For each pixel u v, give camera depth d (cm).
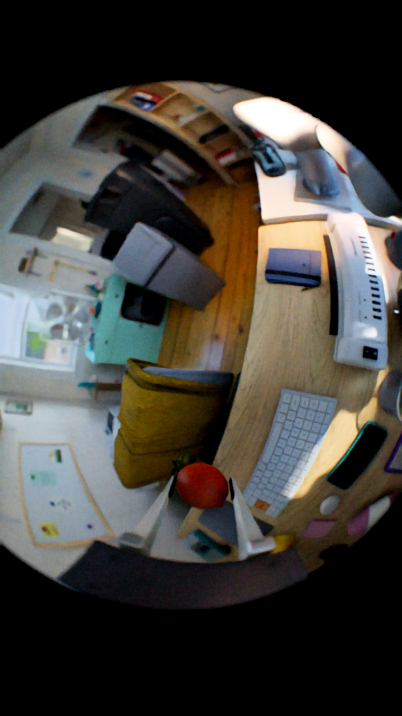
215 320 134.4
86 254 145.3
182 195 196.3
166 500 11.0
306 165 12.0
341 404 19.5
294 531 14.0
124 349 152.3
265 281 34.9
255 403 33.5
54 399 144.1
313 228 24.3
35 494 34.8
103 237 375.3
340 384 20.5
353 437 15.4
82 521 34.8
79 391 167.5
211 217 150.9
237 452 33.8
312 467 20.0
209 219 152.9
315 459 20.2
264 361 33.5
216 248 141.7
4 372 100.9
